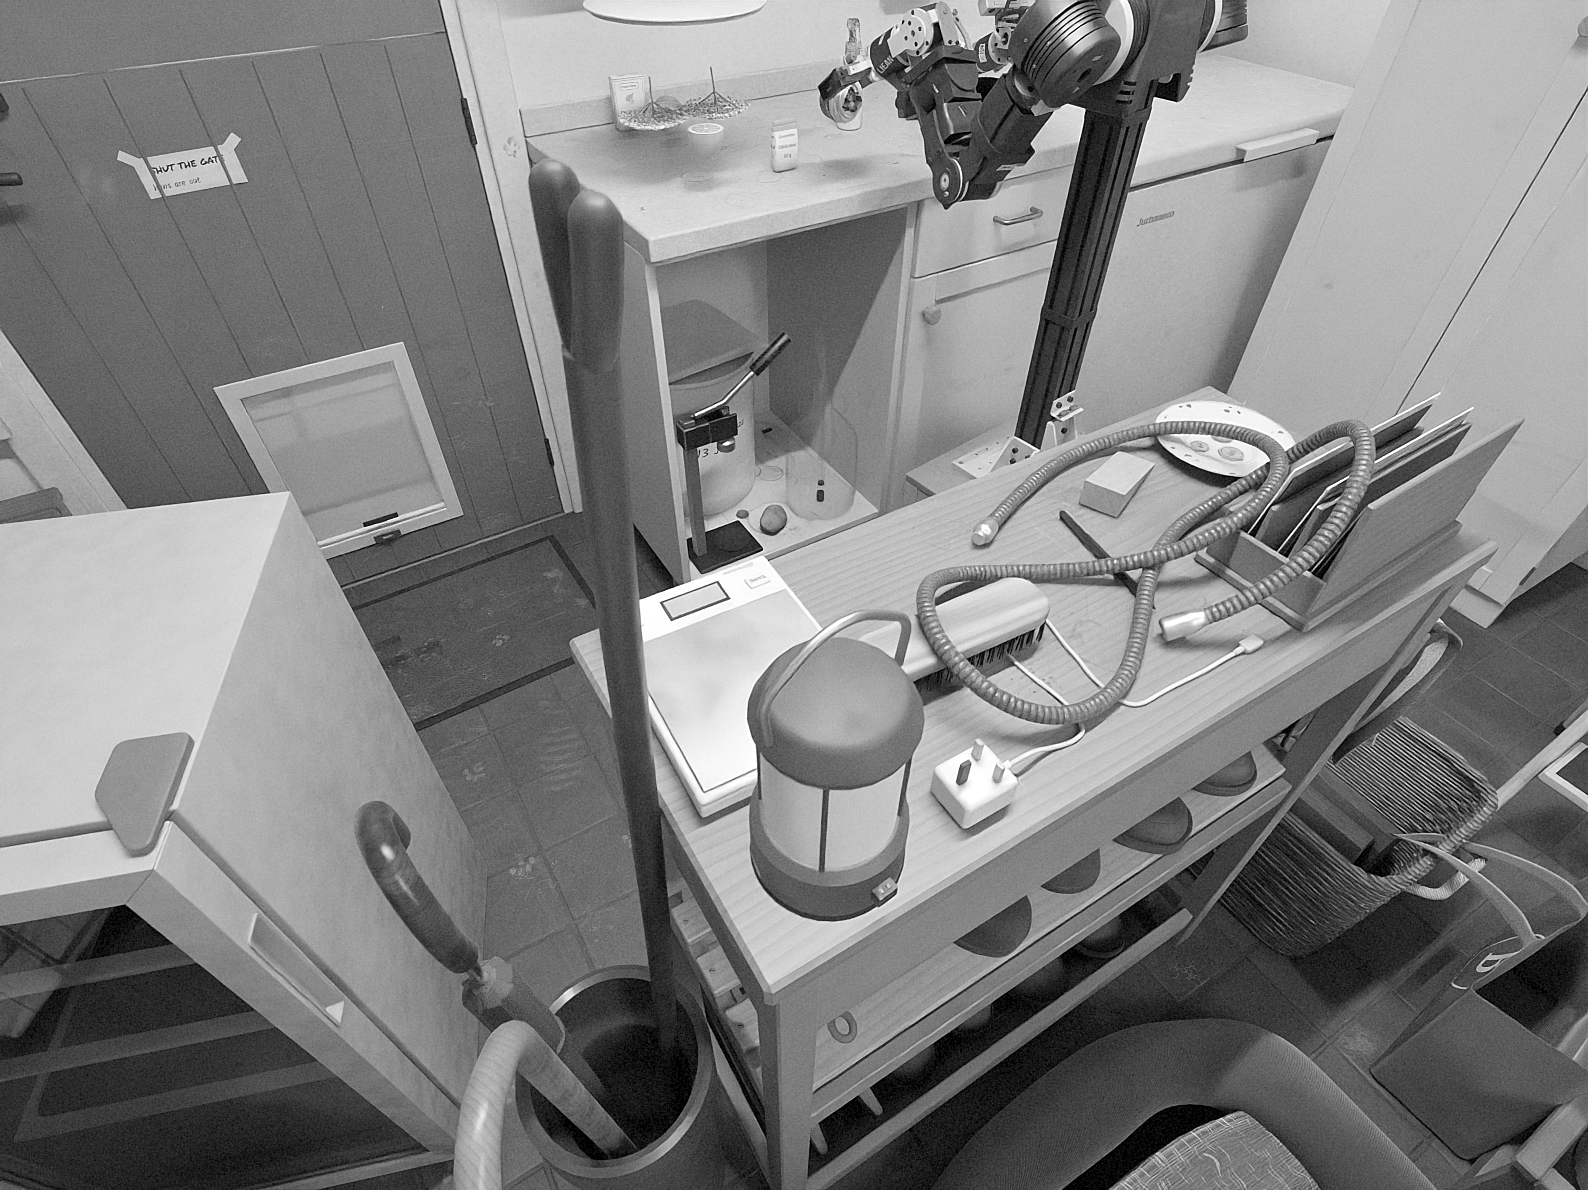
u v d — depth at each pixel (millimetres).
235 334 1593
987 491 865
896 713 441
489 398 1935
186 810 643
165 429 1630
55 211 1357
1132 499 855
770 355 1654
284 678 834
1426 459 748
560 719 1758
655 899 663
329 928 853
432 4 1443
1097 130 1149
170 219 1438
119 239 1419
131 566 822
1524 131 1552
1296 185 2013
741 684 648
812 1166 1190
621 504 415
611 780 1652
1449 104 1632
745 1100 1156
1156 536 814
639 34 1635
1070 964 1390
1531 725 1742
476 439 1980
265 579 824
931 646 654
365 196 1565
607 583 447
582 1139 963
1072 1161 1087
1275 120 1869
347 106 1469
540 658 1871
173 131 1371
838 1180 1183
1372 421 1966
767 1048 643
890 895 526
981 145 1119
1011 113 1071
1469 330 1734
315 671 907
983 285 1721
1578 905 1143
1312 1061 1179
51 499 1542
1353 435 697
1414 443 720
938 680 672
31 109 1273
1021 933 881
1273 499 711
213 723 697
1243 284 2153
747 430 1945
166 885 613
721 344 1840
